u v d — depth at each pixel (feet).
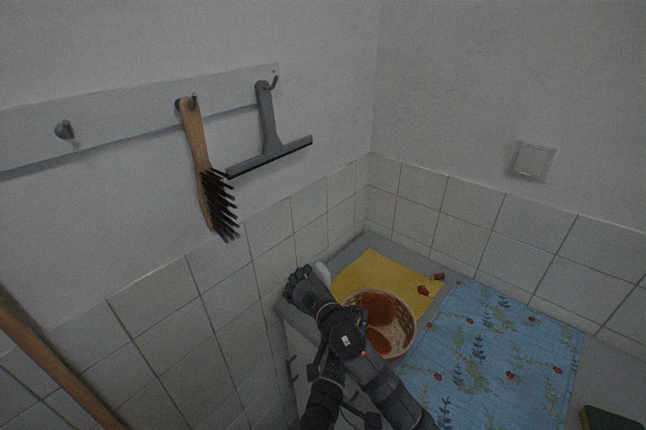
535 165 2.285
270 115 2.018
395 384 1.634
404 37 2.597
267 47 1.960
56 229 1.470
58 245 1.500
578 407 2.100
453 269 3.271
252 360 3.142
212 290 2.356
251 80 1.903
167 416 2.501
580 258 2.372
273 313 3.111
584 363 2.351
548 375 2.284
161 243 1.911
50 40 1.219
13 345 1.514
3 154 1.202
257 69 1.906
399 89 2.832
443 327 2.660
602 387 2.201
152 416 2.374
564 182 2.248
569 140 2.121
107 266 1.715
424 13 2.409
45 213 1.414
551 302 2.690
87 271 1.645
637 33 1.703
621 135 1.927
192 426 2.798
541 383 2.238
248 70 1.862
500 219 2.679
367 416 1.654
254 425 3.716
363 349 1.673
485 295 2.932
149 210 1.776
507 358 2.406
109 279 1.750
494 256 2.872
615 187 2.058
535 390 2.200
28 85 1.220
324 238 3.317
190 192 1.931
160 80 1.568
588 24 1.819
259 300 2.855
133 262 1.820
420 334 2.612
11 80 1.181
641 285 2.175
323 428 1.681
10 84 1.182
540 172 2.285
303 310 2.107
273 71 1.993
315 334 2.657
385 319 2.596
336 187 3.122
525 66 2.112
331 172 2.998
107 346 1.871
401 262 3.363
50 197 1.406
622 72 1.807
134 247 1.791
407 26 2.541
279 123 2.270
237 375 3.038
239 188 2.214
